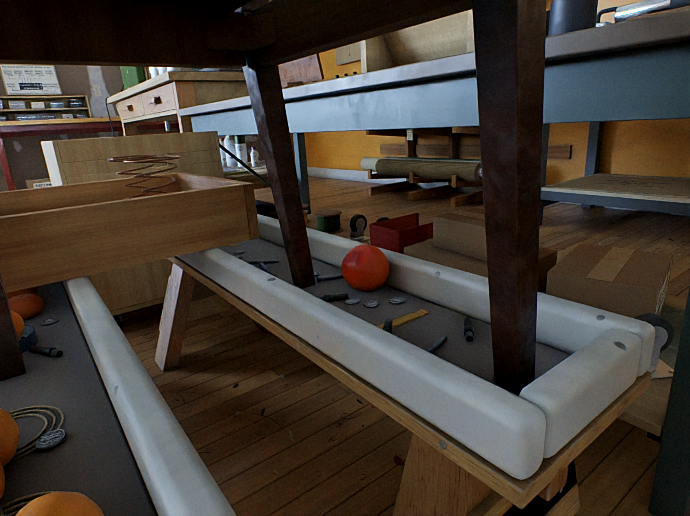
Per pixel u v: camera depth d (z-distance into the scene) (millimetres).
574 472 573
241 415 990
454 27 869
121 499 345
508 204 374
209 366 1205
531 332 429
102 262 743
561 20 704
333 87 1025
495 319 431
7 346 523
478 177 2979
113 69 4650
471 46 776
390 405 454
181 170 1436
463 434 376
